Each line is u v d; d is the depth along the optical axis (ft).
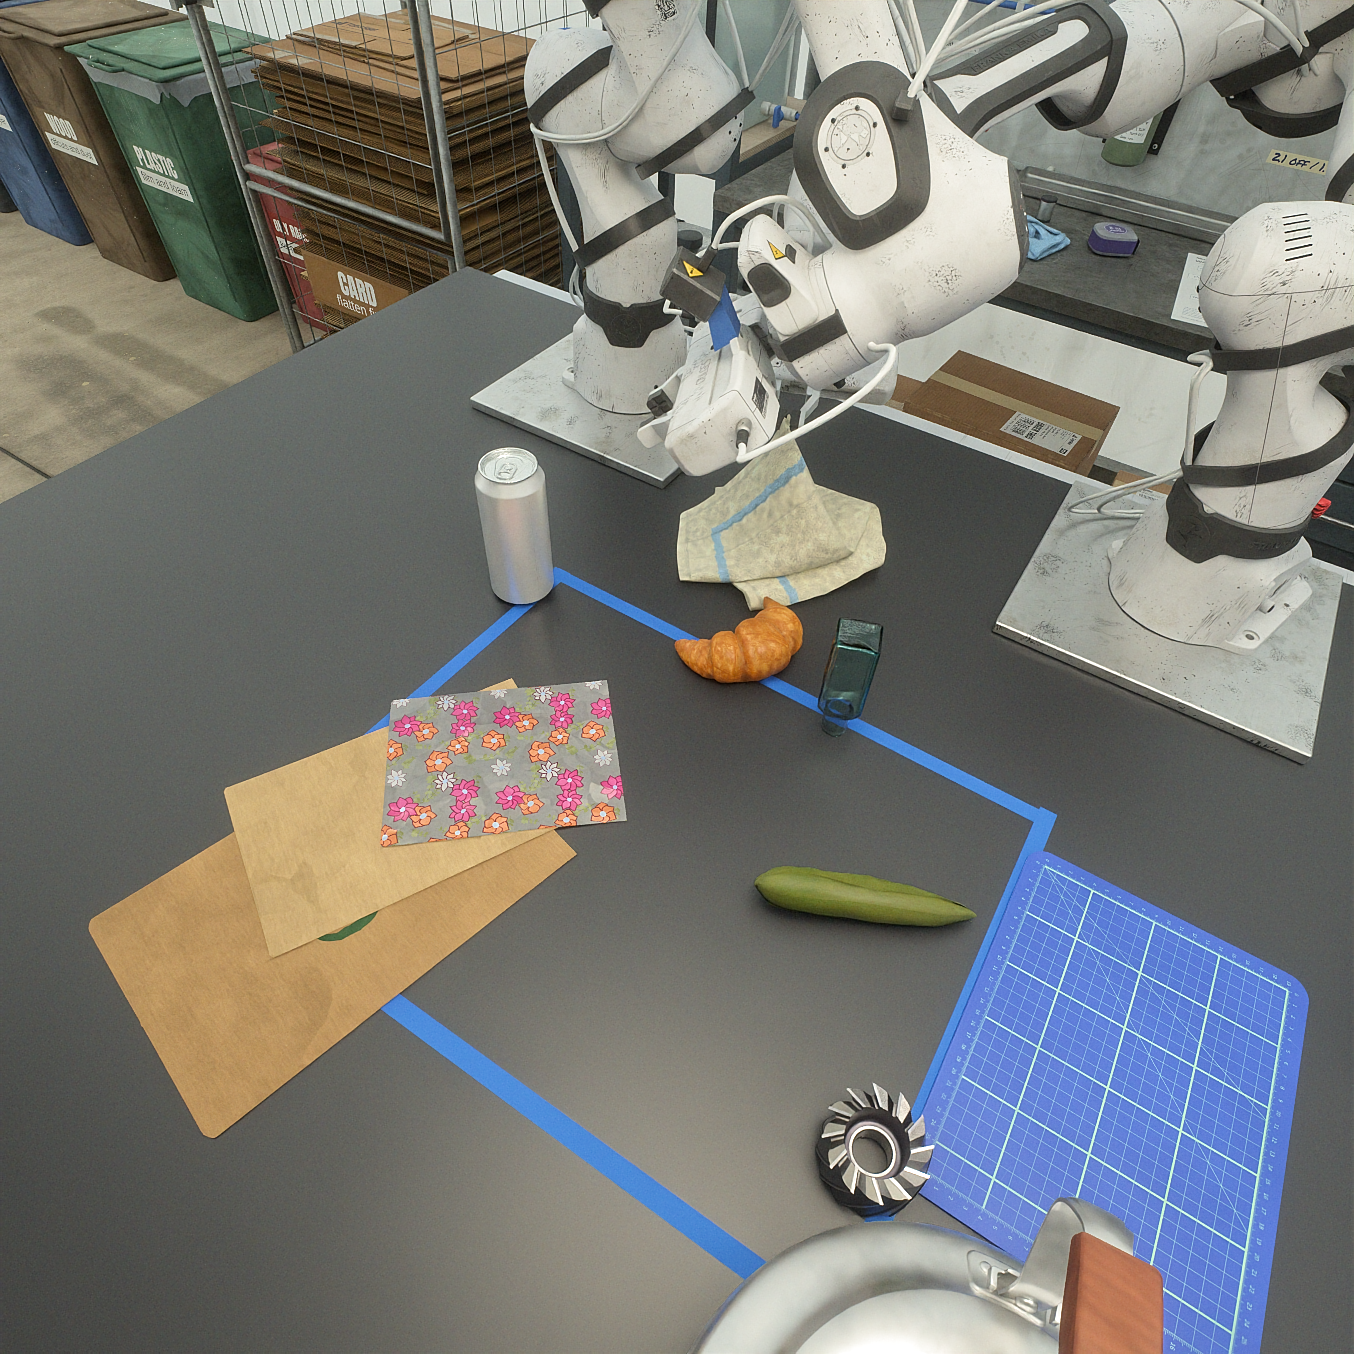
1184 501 2.730
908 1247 1.398
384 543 3.151
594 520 3.291
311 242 8.155
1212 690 2.783
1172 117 5.394
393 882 2.260
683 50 2.728
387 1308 1.679
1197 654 2.888
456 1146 1.869
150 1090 1.916
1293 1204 1.867
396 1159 1.848
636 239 3.205
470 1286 1.708
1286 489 2.503
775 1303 1.339
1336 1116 1.990
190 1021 2.012
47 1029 1.991
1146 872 2.388
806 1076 1.995
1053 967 2.184
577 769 2.524
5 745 2.500
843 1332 1.244
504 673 2.764
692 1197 1.825
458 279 4.556
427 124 6.101
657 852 2.362
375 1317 1.669
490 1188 1.820
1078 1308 0.987
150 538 3.113
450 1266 1.728
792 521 2.930
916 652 2.906
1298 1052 2.071
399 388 3.837
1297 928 2.297
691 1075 1.986
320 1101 1.916
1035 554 3.195
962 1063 2.019
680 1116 1.928
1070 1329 0.982
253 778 2.457
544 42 2.971
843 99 1.845
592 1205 1.808
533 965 2.139
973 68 2.526
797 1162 1.877
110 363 9.341
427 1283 1.708
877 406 3.931
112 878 2.243
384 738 2.565
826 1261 1.381
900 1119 1.816
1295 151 5.218
